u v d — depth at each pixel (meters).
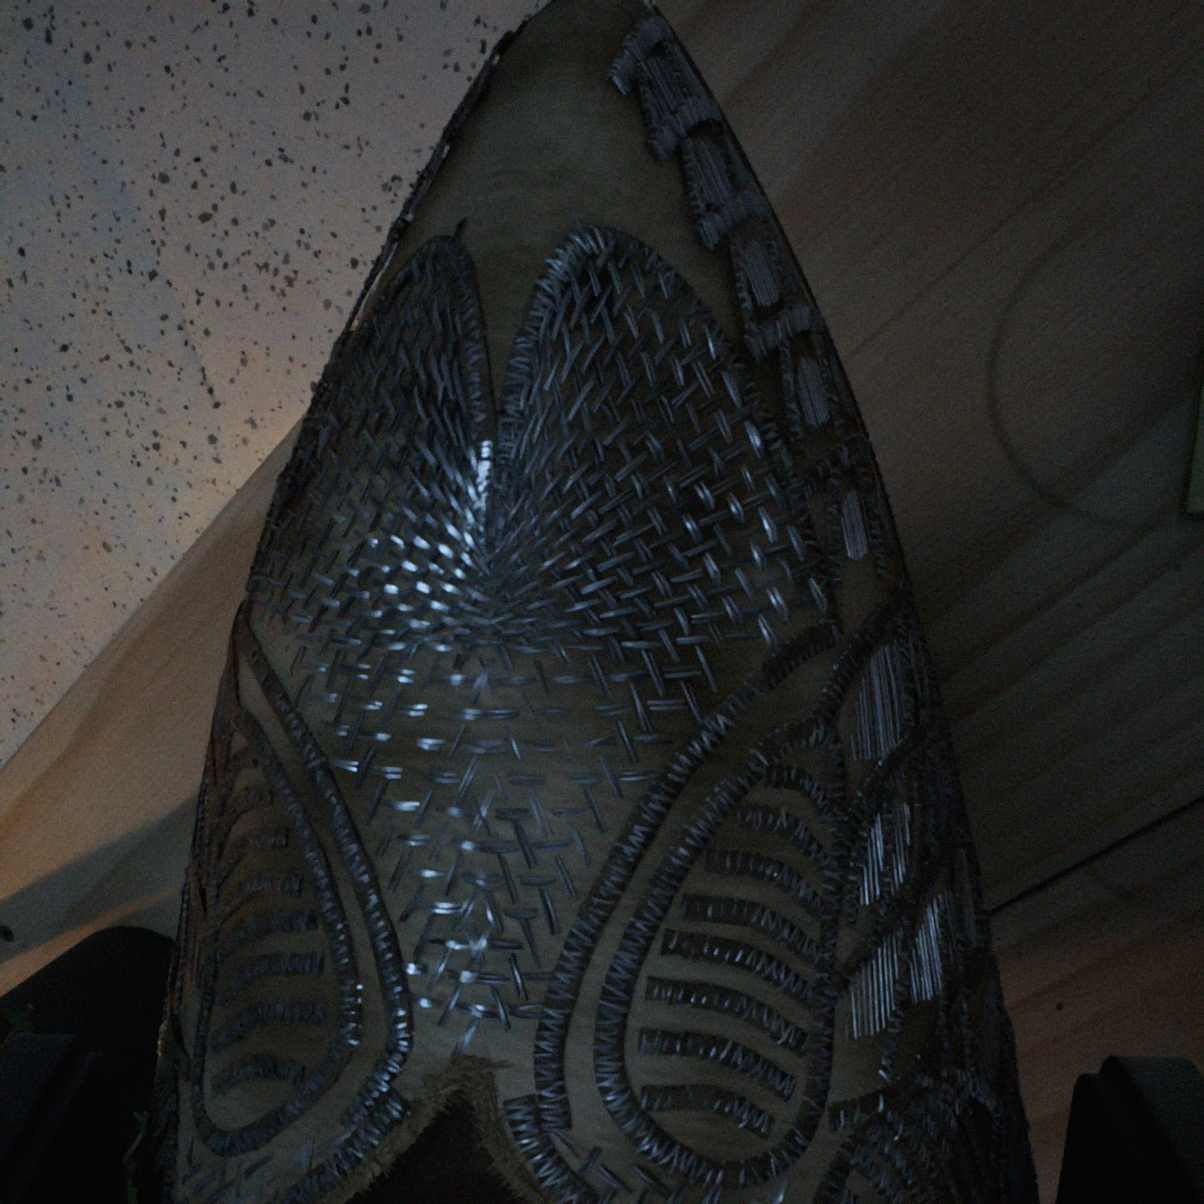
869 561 0.112
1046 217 0.337
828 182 0.352
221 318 1.262
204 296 1.259
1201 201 0.324
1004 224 0.341
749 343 0.105
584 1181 0.101
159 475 1.364
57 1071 0.125
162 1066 0.127
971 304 0.352
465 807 0.101
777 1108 0.102
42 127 1.244
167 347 1.297
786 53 0.342
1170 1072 0.115
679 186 0.107
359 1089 0.105
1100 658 0.379
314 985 0.108
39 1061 0.125
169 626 0.495
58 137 1.243
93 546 1.435
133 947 0.557
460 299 0.101
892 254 0.353
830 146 0.348
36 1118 0.120
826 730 0.104
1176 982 0.413
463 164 0.106
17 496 1.443
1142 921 0.408
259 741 0.112
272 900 0.111
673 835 0.101
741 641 0.101
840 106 0.343
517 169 0.101
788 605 0.103
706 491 0.101
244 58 1.147
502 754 0.101
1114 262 0.336
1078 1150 0.120
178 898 0.556
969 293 0.351
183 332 1.283
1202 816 0.388
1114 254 0.335
